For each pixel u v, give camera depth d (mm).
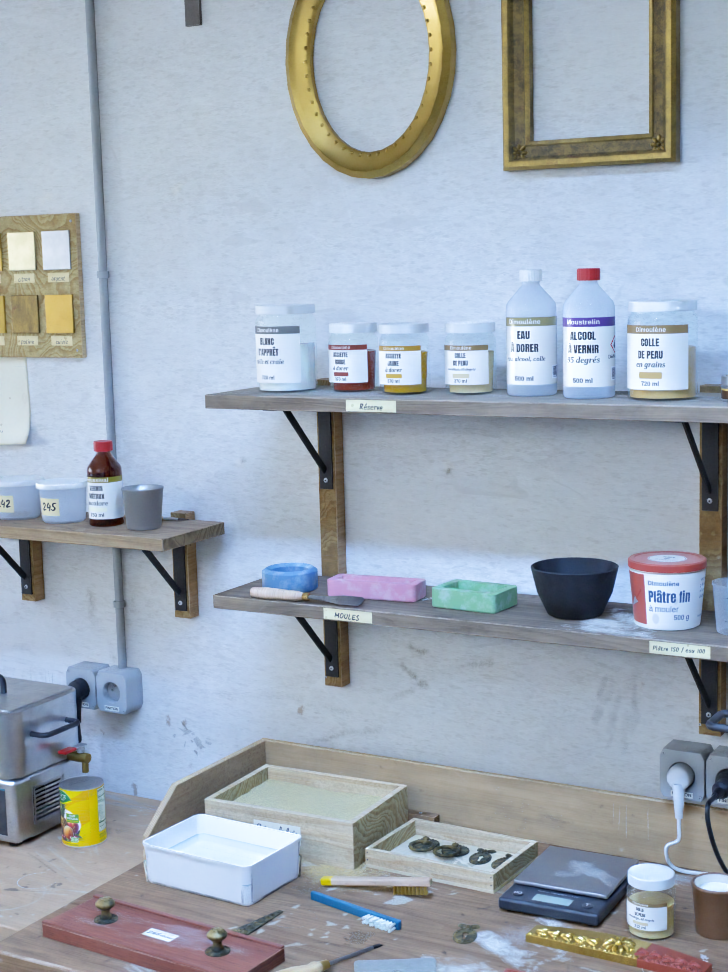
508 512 2452
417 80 2430
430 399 2246
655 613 2162
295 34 2501
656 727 2377
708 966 1997
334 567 2595
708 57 2201
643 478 2334
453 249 2439
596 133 2298
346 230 2529
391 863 2360
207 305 2685
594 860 2310
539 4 2315
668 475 2313
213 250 2664
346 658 2628
